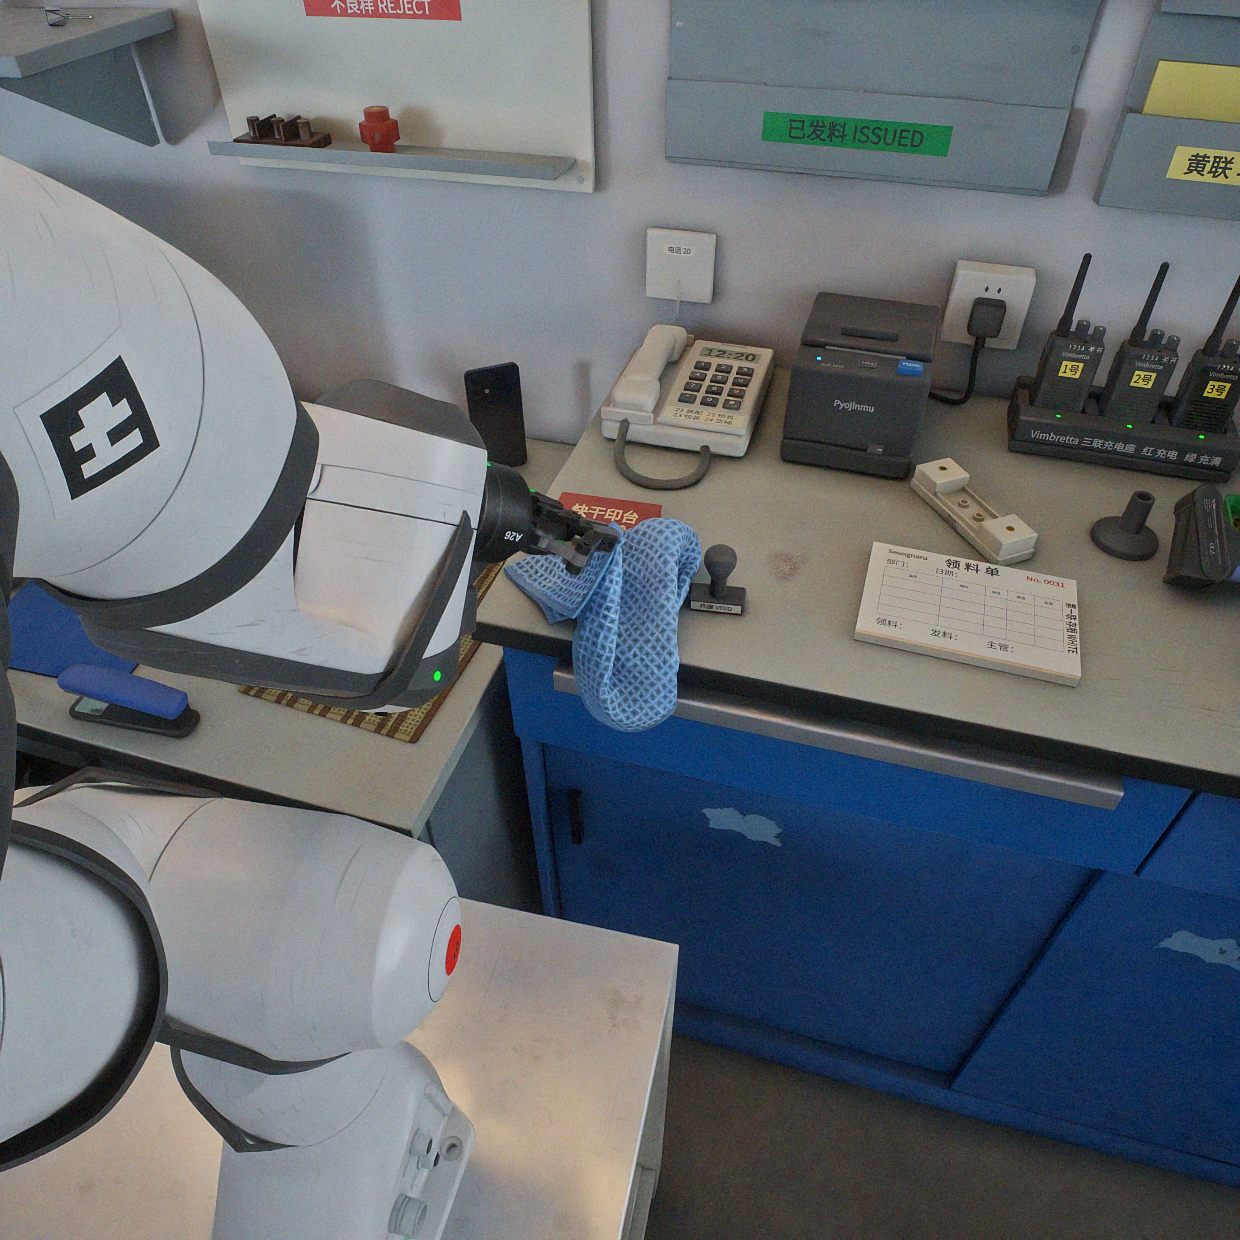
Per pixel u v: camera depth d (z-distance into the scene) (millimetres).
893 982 1185
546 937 780
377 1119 565
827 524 926
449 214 1167
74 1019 270
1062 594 822
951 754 761
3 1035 242
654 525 816
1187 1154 1240
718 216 1071
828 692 760
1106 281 994
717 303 1145
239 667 335
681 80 964
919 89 916
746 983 1306
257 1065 417
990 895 997
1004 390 1112
